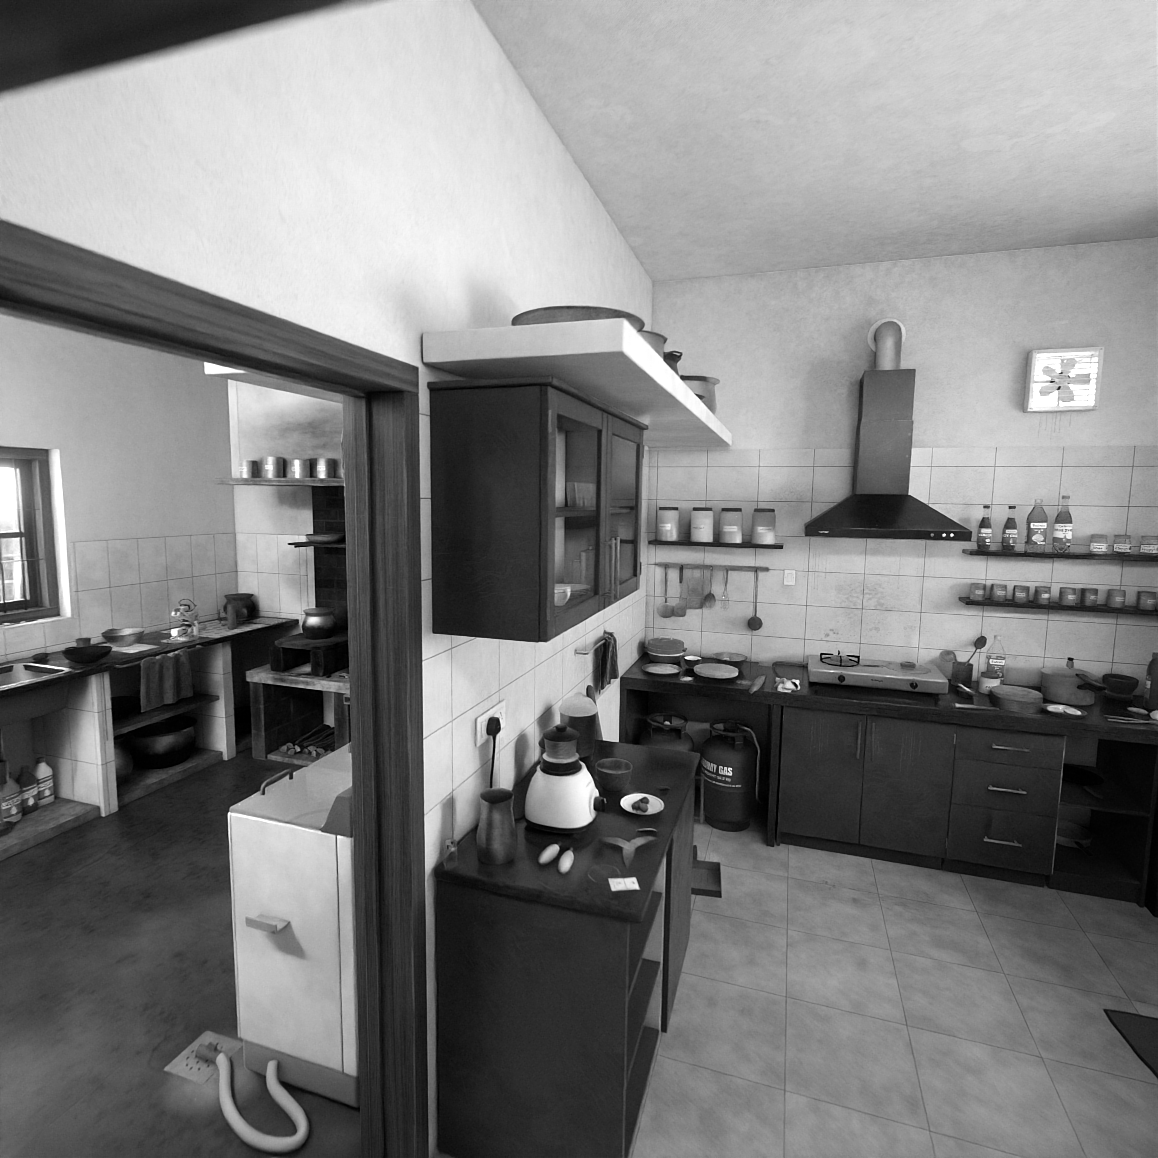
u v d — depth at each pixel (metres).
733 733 3.513
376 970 1.651
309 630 4.389
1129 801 3.019
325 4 0.316
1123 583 3.306
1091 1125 1.906
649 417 2.529
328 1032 1.899
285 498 4.884
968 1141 1.853
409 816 1.588
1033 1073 2.078
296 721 4.695
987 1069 2.090
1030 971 2.530
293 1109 1.880
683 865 2.300
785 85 2.026
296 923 1.895
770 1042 2.182
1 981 2.407
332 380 1.359
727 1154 1.807
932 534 3.139
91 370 3.976
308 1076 1.947
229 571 5.014
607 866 1.719
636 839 1.833
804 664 3.622
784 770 3.355
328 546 4.452
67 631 3.905
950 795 3.123
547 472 1.509
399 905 1.623
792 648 3.842
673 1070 2.070
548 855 1.727
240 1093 1.971
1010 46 1.839
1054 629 3.420
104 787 3.625
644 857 1.764
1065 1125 1.905
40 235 0.761
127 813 3.675
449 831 1.782
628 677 3.536
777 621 3.854
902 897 2.992
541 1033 1.662
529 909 1.637
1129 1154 1.823
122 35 0.339
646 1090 1.999
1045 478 3.366
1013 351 3.361
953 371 3.453
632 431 2.267
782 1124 1.896
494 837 1.709
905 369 3.312
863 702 3.172
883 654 3.691
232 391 4.121
